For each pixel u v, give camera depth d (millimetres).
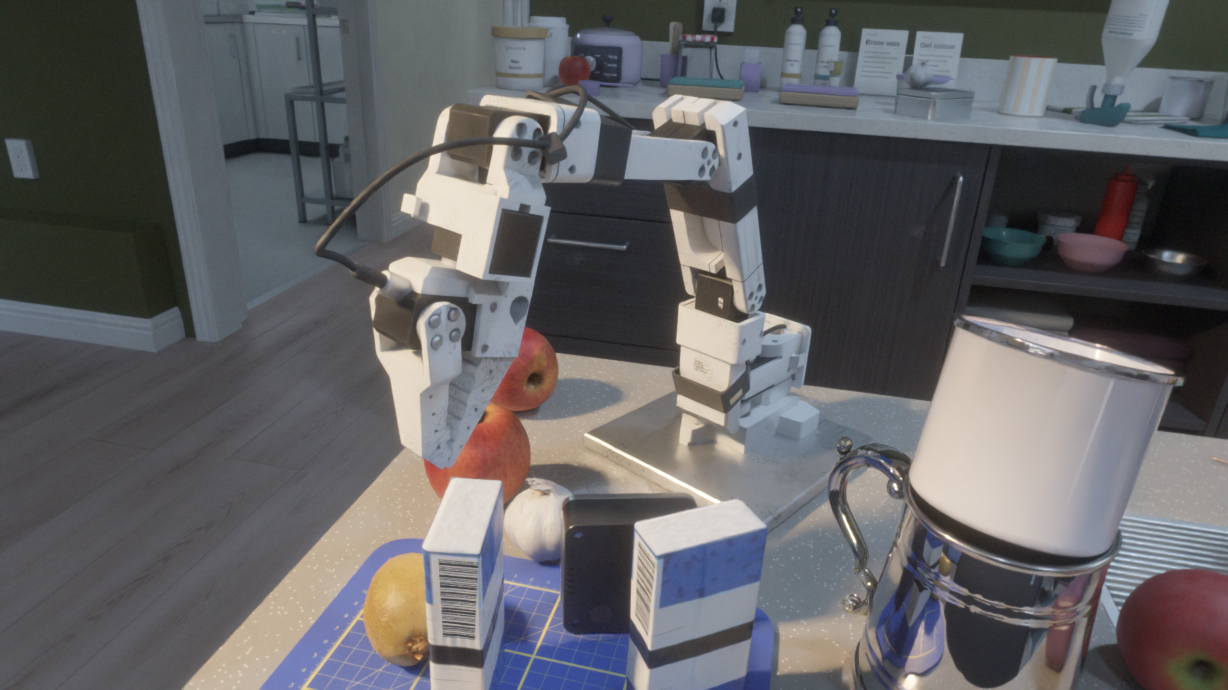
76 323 2559
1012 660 327
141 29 2249
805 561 497
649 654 341
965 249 1521
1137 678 397
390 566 404
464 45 4359
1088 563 313
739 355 532
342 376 2426
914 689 353
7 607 1481
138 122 2385
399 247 3679
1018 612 320
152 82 2304
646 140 402
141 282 2458
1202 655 372
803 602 463
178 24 2290
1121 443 297
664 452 587
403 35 3684
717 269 522
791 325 618
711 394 547
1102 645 440
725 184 468
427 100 4006
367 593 408
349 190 3945
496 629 369
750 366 578
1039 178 1891
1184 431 1626
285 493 1853
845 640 436
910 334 1607
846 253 1574
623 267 1688
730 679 370
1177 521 554
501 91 1612
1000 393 308
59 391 2265
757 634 433
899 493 383
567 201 1660
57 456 1956
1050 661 328
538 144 341
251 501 1818
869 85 1841
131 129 2399
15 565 1587
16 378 2327
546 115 363
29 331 2617
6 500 1783
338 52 5208
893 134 1454
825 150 1509
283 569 1610
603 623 425
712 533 334
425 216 365
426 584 325
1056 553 308
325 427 2140
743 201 480
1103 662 428
